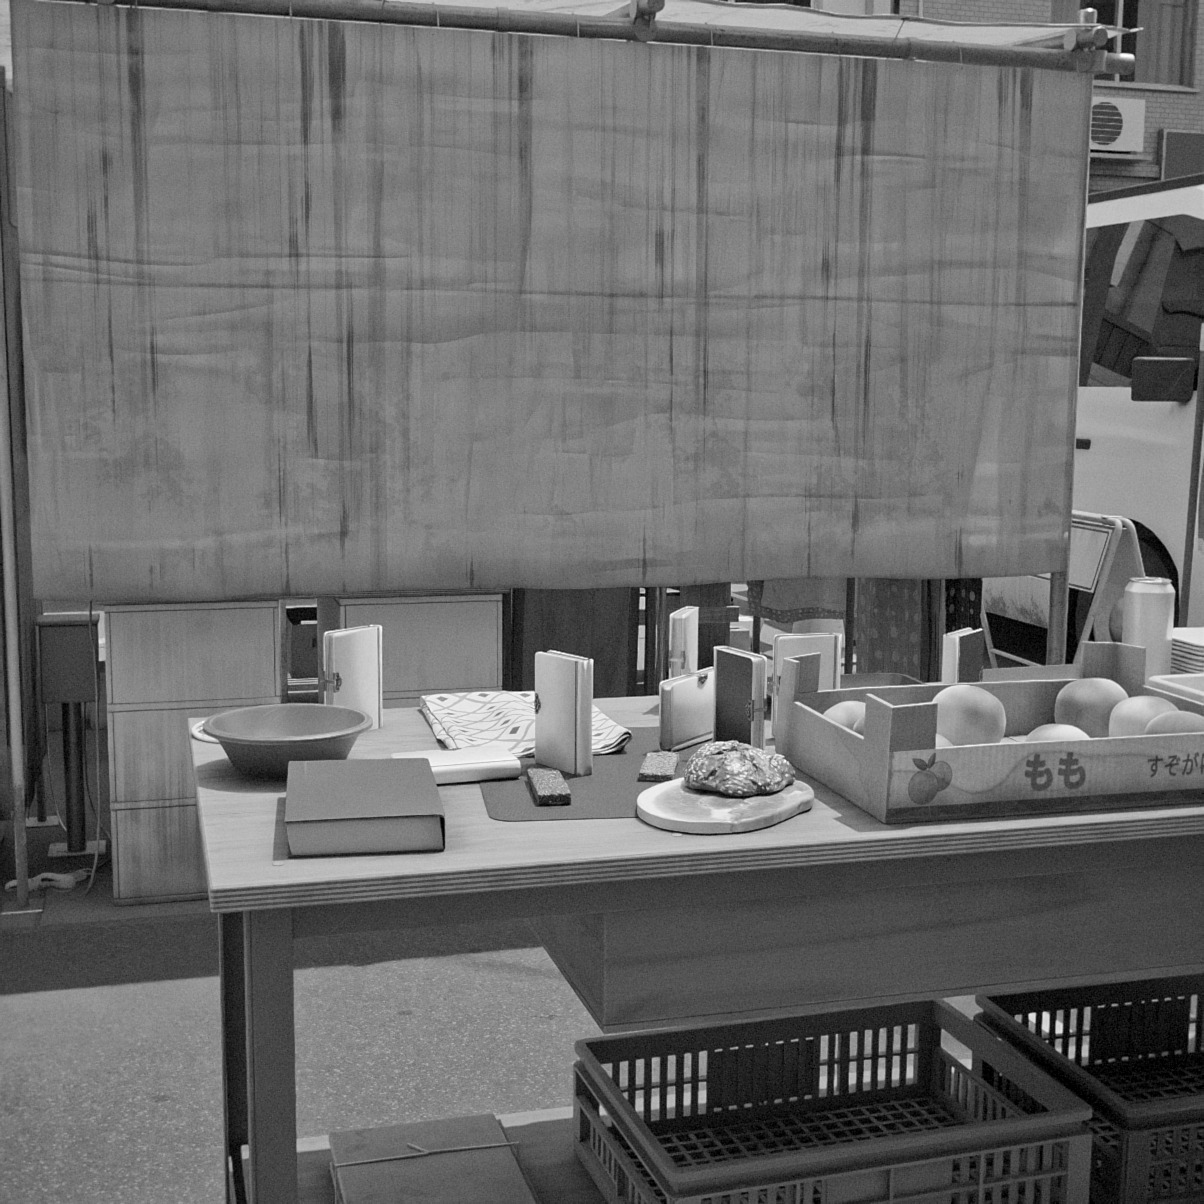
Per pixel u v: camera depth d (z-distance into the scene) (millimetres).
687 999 1554
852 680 2199
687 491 3860
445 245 3629
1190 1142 1901
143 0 3411
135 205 3449
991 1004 2168
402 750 1863
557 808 1615
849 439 3976
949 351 4018
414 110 3579
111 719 3688
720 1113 2106
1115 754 1625
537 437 3750
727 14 3858
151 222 3460
